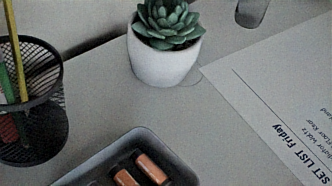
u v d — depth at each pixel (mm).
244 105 484
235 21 578
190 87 492
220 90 494
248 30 570
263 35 567
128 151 423
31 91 457
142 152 408
